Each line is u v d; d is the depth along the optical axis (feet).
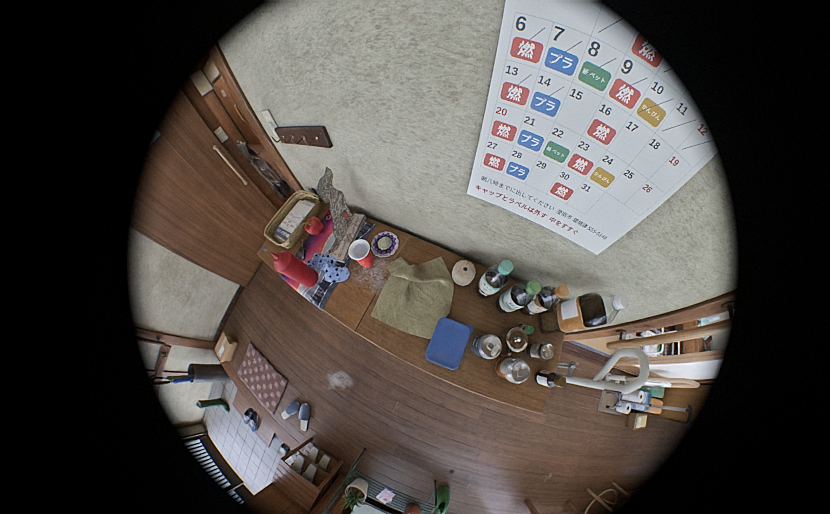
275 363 4.039
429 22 0.475
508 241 1.741
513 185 1.144
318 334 4.547
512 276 2.280
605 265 1.272
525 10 0.299
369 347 4.481
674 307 1.001
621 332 1.866
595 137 0.612
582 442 3.034
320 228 2.379
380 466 3.048
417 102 0.929
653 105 0.308
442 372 1.744
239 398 3.516
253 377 3.710
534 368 1.729
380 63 0.739
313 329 4.601
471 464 3.114
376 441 3.379
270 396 3.550
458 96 0.808
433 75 0.740
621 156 0.591
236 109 6.668
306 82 0.939
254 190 4.210
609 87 0.389
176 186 1.811
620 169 0.643
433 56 0.639
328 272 2.119
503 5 0.317
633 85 0.311
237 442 2.877
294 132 1.485
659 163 0.462
